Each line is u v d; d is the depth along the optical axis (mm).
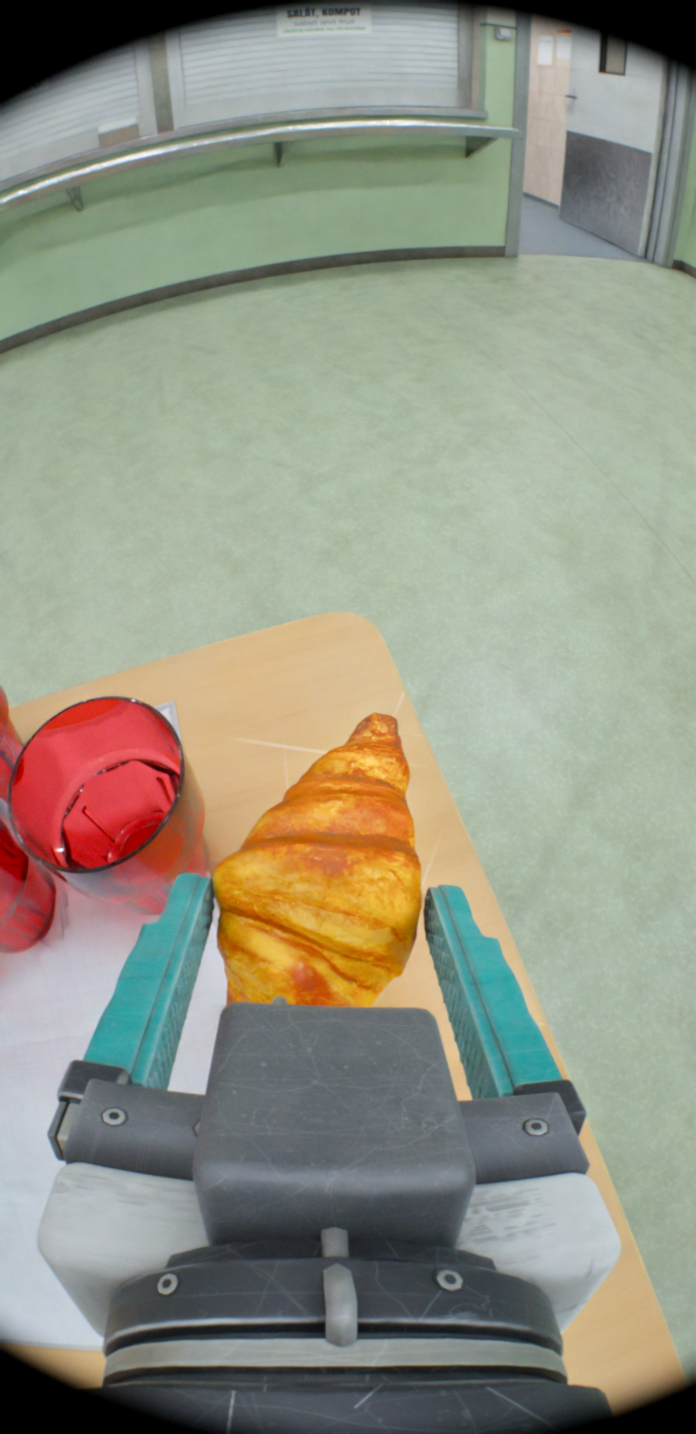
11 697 1187
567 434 1648
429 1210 59
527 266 2574
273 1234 58
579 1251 63
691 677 1192
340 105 1875
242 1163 58
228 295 2345
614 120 2323
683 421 1735
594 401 1766
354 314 2138
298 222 2268
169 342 2075
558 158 3240
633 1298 200
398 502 1468
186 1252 58
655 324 2215
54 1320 185
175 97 1622
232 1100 68
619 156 2498
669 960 902
